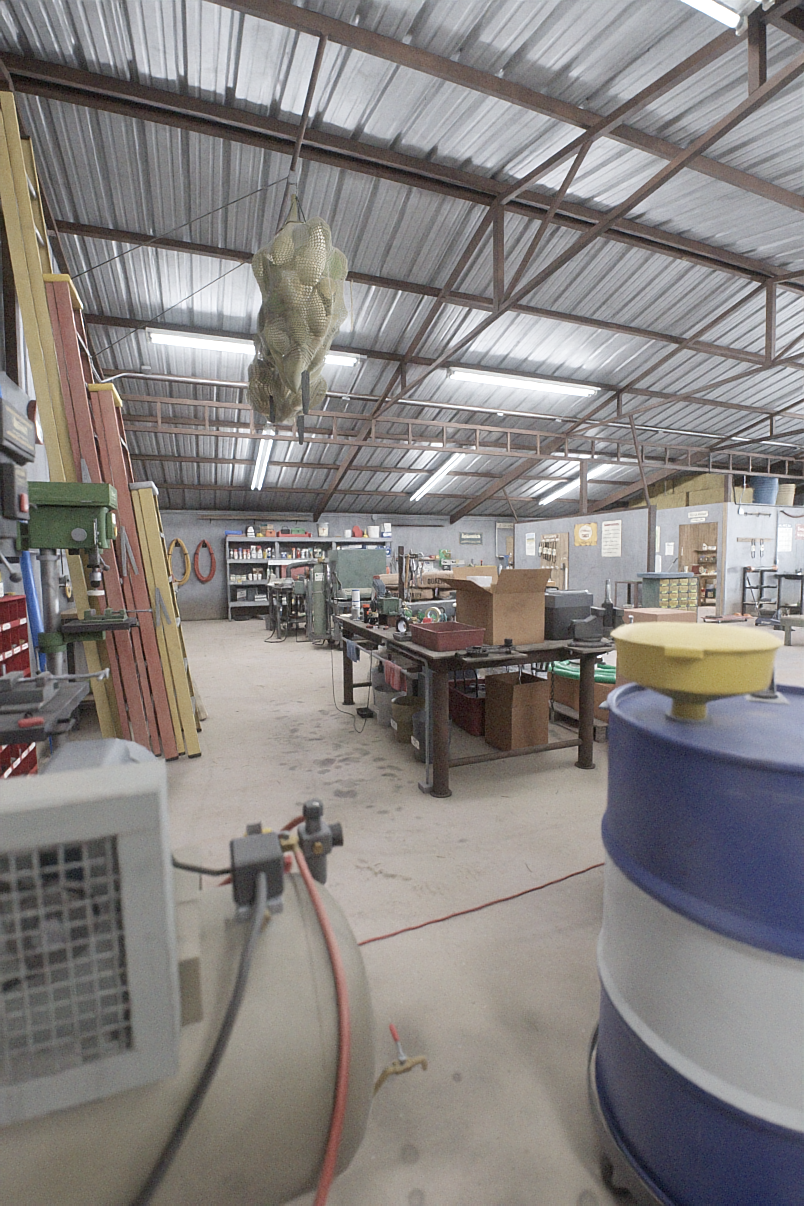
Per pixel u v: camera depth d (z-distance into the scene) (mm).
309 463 9642
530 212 4623
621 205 3131
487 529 13925
